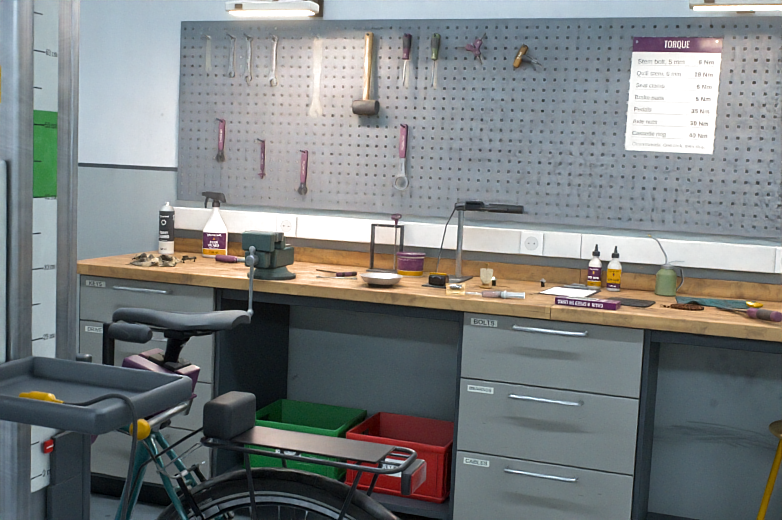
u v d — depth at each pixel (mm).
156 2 4010
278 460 3434
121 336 1441
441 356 3712
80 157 4200
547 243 3484
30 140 1291
